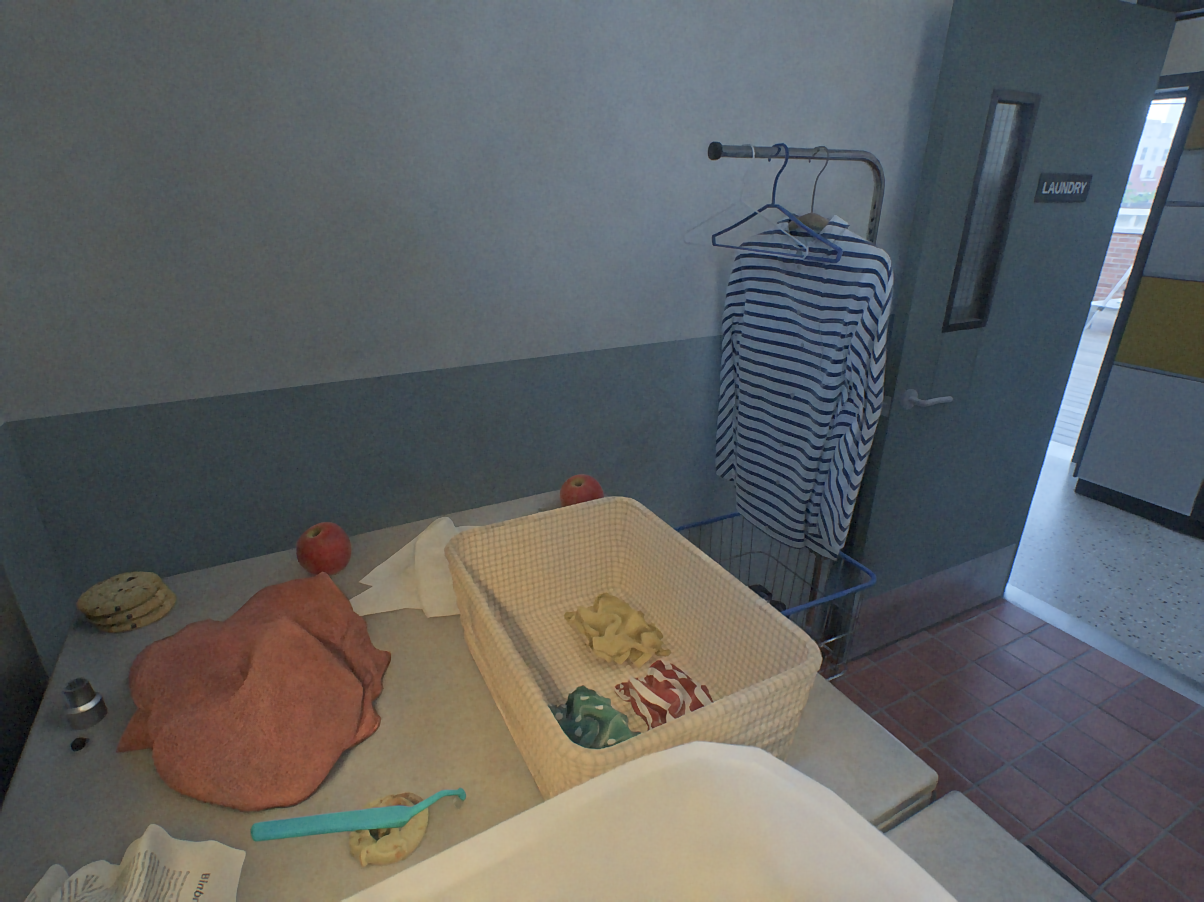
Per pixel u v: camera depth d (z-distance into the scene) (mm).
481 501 1487
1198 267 2841
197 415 1151
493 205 1270
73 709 603
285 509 1282
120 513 1147
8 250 958
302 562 823
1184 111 3154
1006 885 476
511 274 1335
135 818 524
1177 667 2220
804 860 254
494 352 1376
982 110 1606
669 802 263
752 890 272
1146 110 1910
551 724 451
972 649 2304
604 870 255
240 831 514
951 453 2066
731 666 629
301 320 1178
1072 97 1741
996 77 1589
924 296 1747
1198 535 3046
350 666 650
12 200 942
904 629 2313
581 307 1437
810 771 569
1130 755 1875
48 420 1052
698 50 1360
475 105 1192
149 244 1035
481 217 1267
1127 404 3169
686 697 635
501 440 1457
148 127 985
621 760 429
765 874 267
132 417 1105
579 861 248
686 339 1605
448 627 752
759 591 1837
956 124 1583
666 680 638
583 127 1301
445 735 604
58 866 444
